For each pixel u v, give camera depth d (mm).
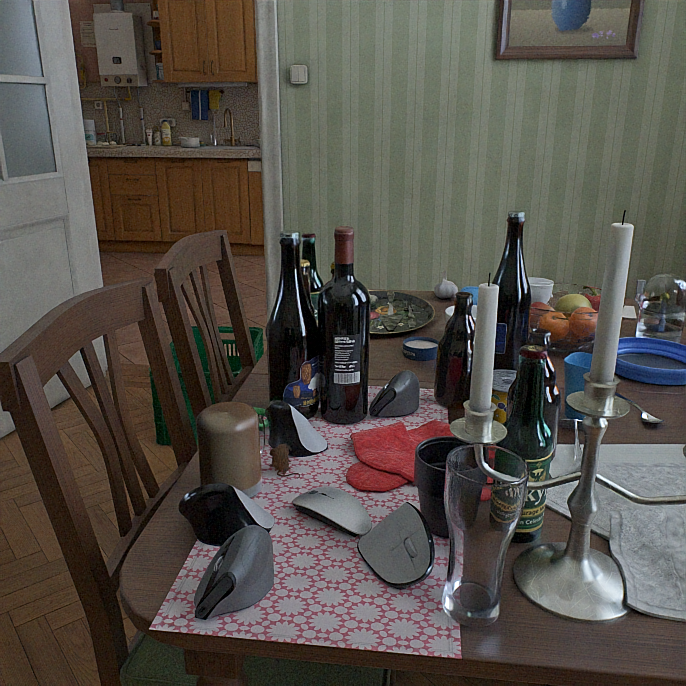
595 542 767
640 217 2696
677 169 2620
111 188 5761
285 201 2851
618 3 2452
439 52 2587
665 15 2454
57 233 2796
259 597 670
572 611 652
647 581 697
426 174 2743
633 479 889
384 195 2792
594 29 2489
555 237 2763
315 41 2628
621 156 2630
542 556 716
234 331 1680
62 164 2775
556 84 2574
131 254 5898
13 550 1950
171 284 1266
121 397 1072
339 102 2692
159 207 5766
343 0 2568
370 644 620
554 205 2722
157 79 5784
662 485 875
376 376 1242
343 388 1022
